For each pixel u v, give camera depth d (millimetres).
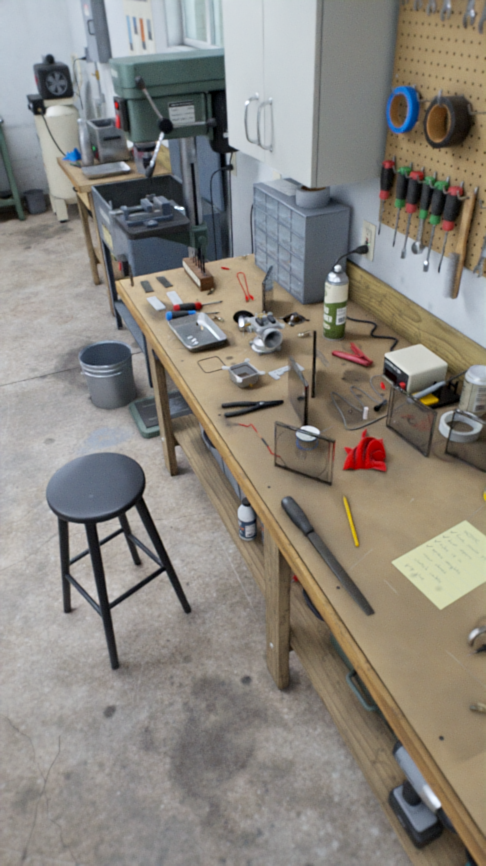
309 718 1835
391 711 938
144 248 2861
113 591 2237
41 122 5063
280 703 1876
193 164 2416
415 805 1353
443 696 949
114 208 3459
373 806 1638
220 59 2182
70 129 5122
